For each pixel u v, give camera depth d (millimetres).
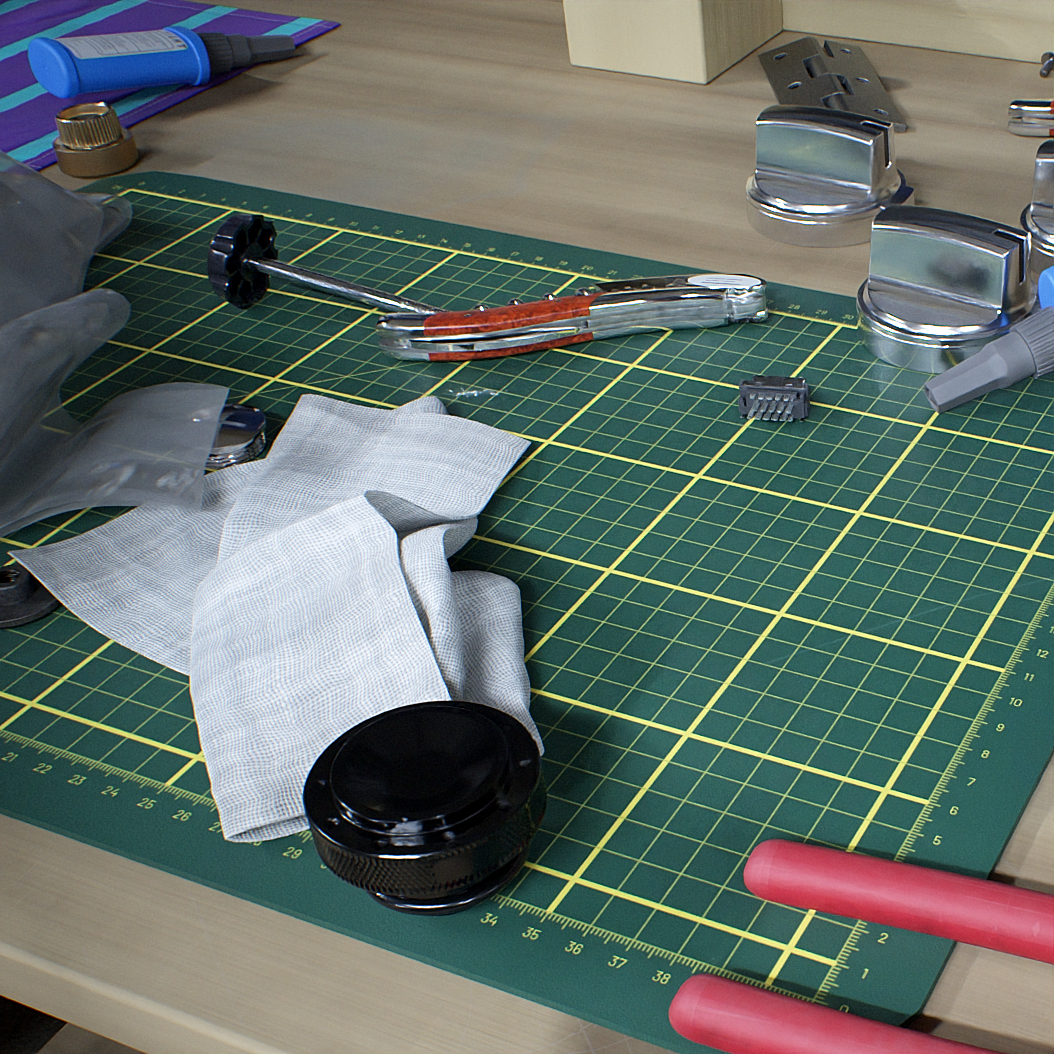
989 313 519
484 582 413
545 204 636
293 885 350
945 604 426
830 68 727
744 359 531
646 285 545
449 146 684
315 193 647
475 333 523
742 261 595
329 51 779
